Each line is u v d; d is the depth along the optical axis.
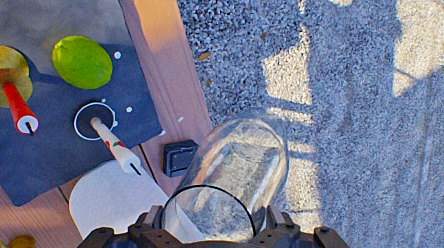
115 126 0.541
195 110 0.623
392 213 3.163
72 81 0.439
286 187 2.195
